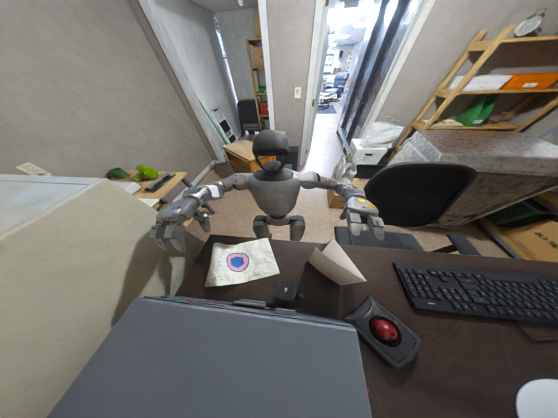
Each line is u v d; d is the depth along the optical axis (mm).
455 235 782
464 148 980
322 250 524
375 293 422
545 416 264
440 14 1149
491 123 1622
